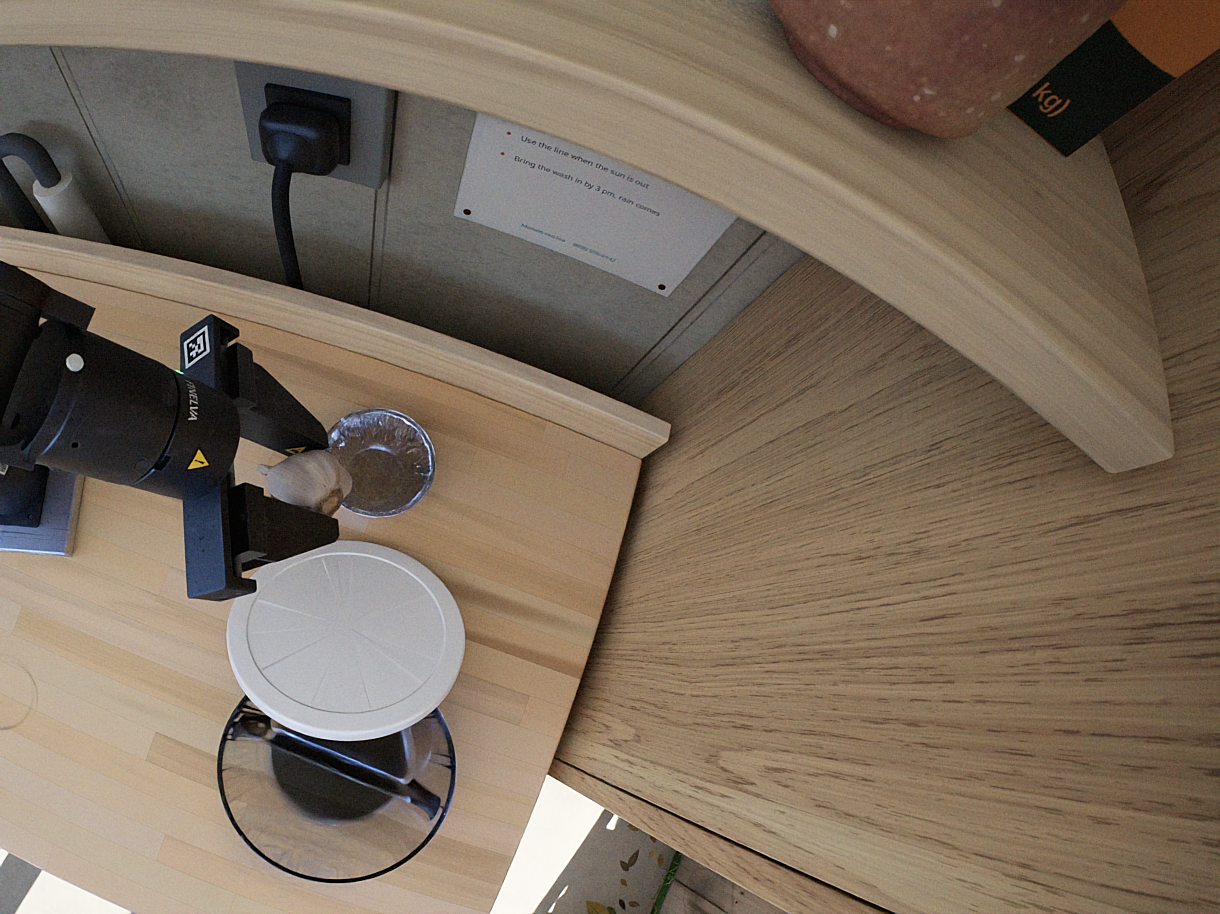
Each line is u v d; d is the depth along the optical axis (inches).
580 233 16.72
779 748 9.79
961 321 3.78
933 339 7.99
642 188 13.91
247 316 21.57
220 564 10.25
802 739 9.24
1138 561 3.77
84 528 20.70
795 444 12.30
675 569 17.02
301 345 21.61
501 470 20.95
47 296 7.13
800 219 3.90
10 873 52.90
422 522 20.70
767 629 11.54
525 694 19.91
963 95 2.63
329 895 19.00
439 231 19.55
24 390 8.20
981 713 5.61
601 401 19.27
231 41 4.23
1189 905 2.35
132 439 8.70
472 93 4.16
